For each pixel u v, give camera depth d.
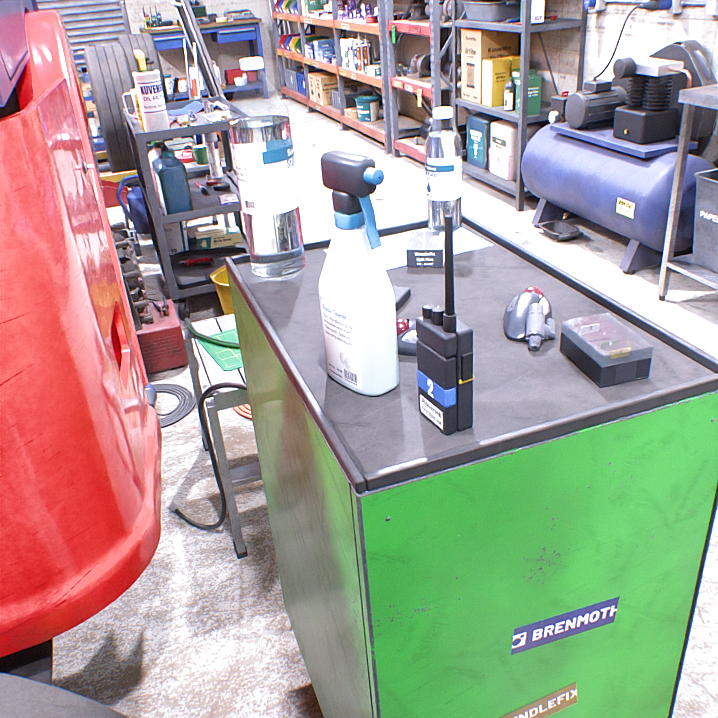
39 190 1.100
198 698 1.650
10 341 1.093
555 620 0.890
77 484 1.254
